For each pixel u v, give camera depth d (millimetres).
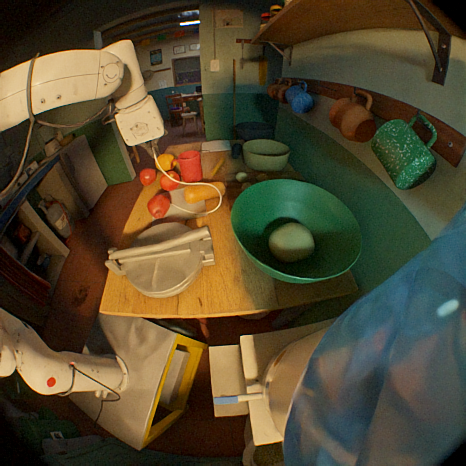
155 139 352
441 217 147
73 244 1277
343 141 362
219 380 478
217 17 685
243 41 902
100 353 340
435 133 102
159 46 2375
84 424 338
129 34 1310
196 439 483
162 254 337
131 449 298
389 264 266
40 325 659
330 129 402
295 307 553
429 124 105
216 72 1167
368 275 329
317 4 93
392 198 247
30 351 94
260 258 384
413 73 102
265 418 251
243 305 325
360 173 327
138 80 196
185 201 524
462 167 93
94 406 219
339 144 379
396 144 151
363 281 346
